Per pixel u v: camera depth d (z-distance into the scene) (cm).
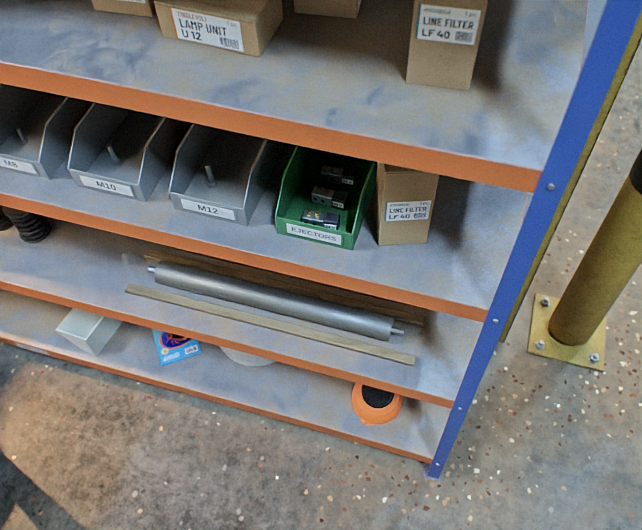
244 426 197.7
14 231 172.6
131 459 192.4
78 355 195.8
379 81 91.9
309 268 116.5
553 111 87.8
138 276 163.7
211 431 196.9
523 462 190.4
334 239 116.3
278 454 192.6
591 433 195.2
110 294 160.7
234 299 155.2
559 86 90.7
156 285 162.1
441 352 150.2
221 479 188.6
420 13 82.2
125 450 194.0
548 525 180.2
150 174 124.3
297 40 97.5
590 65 67.7
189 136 122.4
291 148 133.5
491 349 120.1
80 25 100.2
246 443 194.6
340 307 150.8
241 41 93.8
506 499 184.4
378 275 114.8
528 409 199.8
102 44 97.4
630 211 156.7
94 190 127.2
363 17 100.6
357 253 117.7
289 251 118.1
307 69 93.6
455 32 83.4
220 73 93.3
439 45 85.5
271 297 152.8
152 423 198.7
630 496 184.3
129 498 185.9
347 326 149.8
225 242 119.5
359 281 115.1
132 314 157.3
